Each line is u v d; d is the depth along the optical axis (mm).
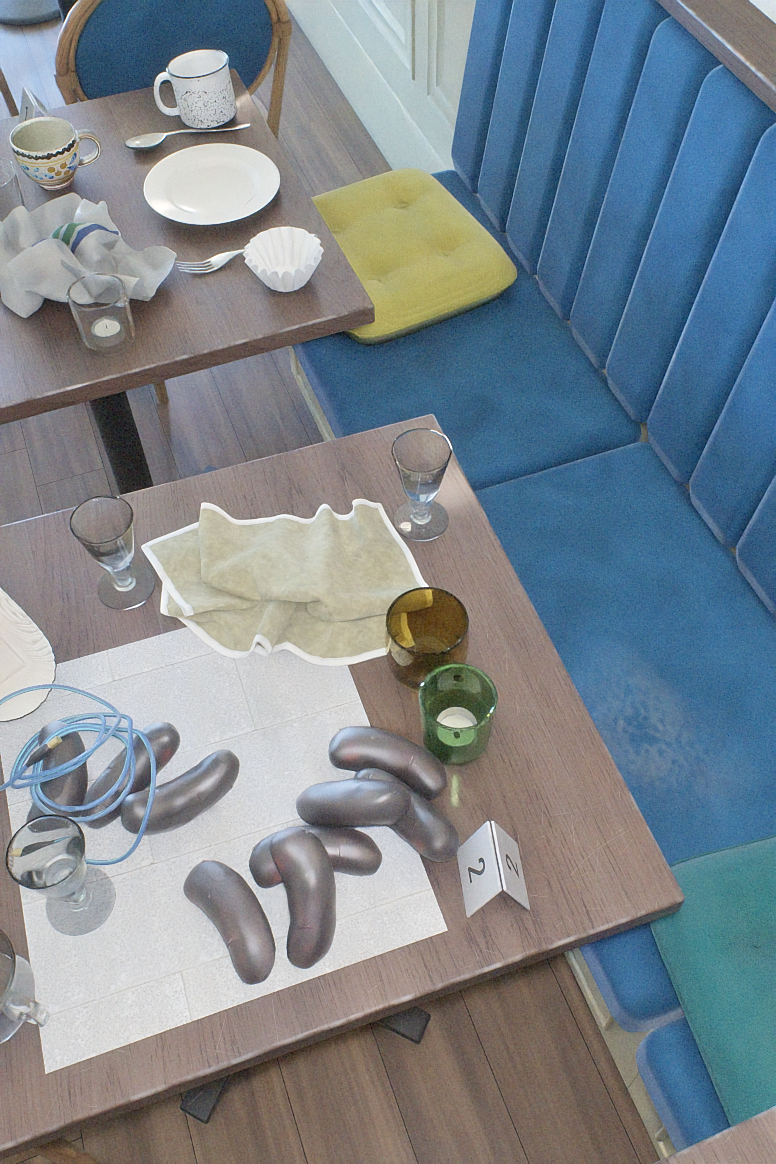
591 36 1517
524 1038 1560
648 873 936
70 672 1068
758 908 1124
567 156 1626
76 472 2224
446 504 1186
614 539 1496
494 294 1765
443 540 1156
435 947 902
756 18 1297
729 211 1339
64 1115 834
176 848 957
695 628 1406
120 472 1837
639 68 1435
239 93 1683
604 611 1425
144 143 1601
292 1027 868
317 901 874
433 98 2428
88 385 1314
